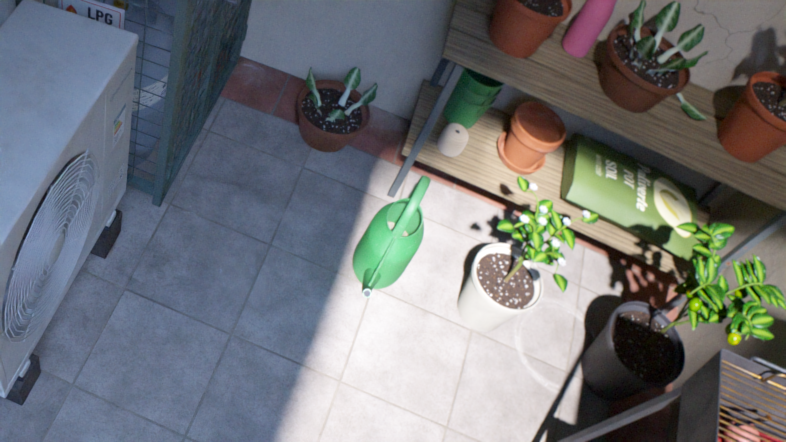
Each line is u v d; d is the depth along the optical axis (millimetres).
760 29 1480
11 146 1370
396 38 2074
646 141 1551
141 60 1814
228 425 1808
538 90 1615
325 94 2207
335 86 2219
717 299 1342
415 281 2003
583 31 1610
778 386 1105
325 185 2162
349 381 1861
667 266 1798
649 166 1864
